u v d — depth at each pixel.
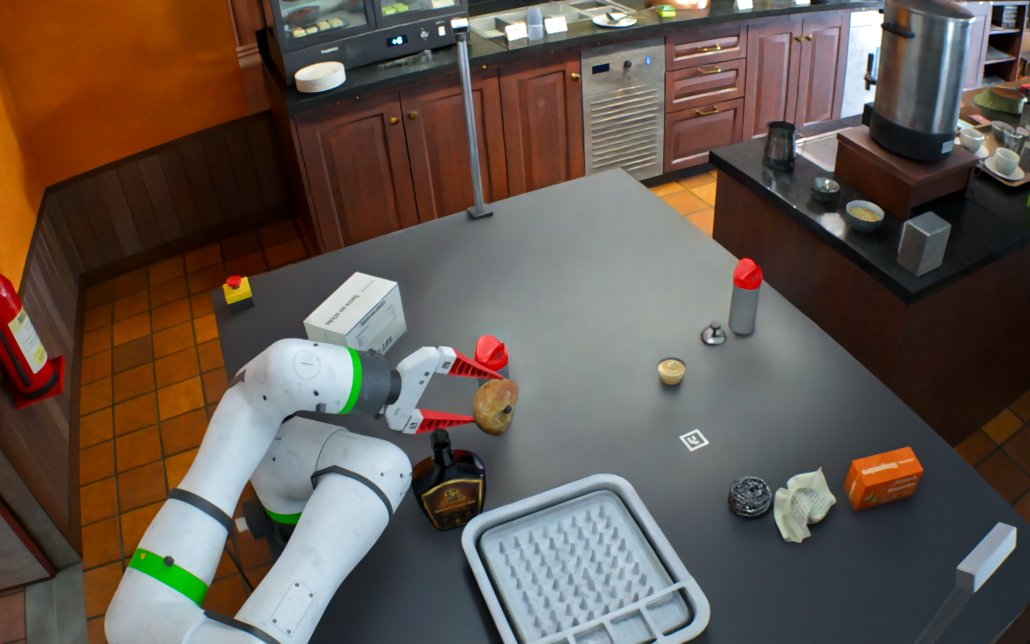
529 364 1.655
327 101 2.665
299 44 2.677
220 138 3.367
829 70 3.660
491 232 2.091
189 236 3.569
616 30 2.987
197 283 3.375
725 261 1.900
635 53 3.135
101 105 3.000
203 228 3.585
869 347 1.670
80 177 3.131
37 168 2.987
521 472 1.418
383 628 1.170
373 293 1.670
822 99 3.759
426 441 1.500
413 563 1.272
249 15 3.090
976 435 2.241
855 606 1.101
